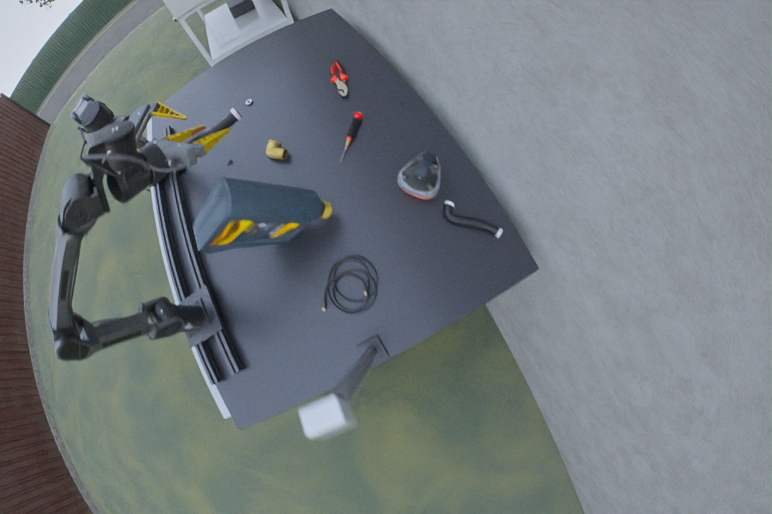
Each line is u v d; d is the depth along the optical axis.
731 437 0.170
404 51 0.758
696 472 0.261
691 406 0.314
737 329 0.189
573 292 0.664
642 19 0.139
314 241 0.700
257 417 0.638
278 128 0.756
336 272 0.688
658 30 0.130
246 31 1.627
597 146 0.372
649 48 0.165
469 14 0.418
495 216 0.699
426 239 0.694
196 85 0.815
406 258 0.688
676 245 0.297
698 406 0.291
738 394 0.175
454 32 0.502
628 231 0.397
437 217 0.702
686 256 0.282
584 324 0.671
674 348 0.358
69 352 0.237
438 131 0.739
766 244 0.111
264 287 0.687
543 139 0.491
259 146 0.749
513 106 0.512
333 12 0.849
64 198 0.166
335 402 0.219
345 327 0.668
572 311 0.707
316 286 0.684
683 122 0.189
